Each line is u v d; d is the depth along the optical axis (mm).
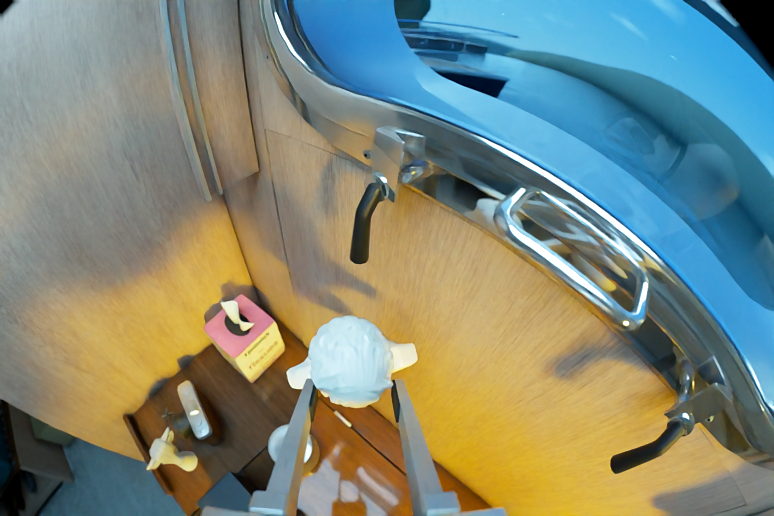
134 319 465
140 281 433
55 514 900
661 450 115
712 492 120
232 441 579
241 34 176
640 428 174
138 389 565
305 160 266
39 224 218
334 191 271
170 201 390
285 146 270
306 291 486
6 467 584
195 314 595
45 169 183
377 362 183
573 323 181
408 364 259
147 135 283
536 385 247
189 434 538
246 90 234
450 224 207
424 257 251
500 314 230
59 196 225
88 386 435
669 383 131
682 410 105
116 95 201
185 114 201
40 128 139
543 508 385
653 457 121
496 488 465
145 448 532
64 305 319
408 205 223
